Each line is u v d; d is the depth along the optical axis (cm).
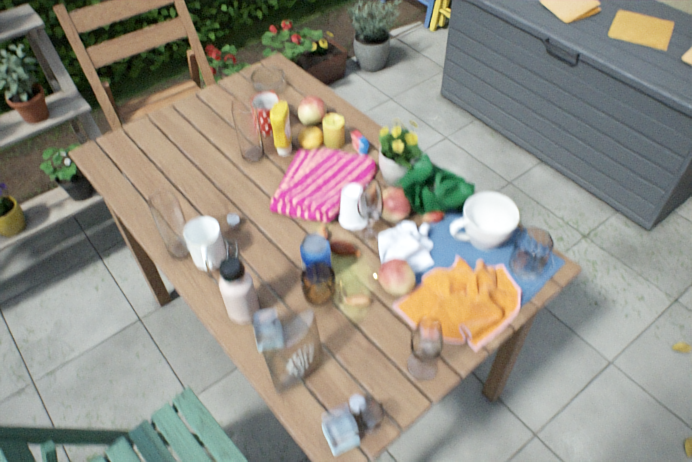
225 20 310.9
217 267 134.0
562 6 229.1
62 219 205.7
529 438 179.6
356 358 117.9
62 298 218.3
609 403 186.3
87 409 189.4
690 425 181.1
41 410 189.6
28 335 208.2
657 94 197.3
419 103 290.7
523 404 186.9
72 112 202.5
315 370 116.3
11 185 258.8
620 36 217.0
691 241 228.9
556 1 230.9
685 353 197.2
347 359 117.8
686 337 201.2
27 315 213.7
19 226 198.4
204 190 150.5
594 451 176.6
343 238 138.7
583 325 205.4
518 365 195.9
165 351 202.6
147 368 198.5
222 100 175.5
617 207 237.3
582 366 195.1
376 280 130.4
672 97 193.8
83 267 227.8
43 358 201.9
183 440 136.7
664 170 211.1
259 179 152.7
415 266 132.4
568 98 229.2
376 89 299.3
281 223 142.4
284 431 183.0
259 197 148.4
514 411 185.5
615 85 209.9
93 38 272.5
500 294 123.3
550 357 197.6
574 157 242.0
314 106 161.6
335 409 110.9
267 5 325.8
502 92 257.1
